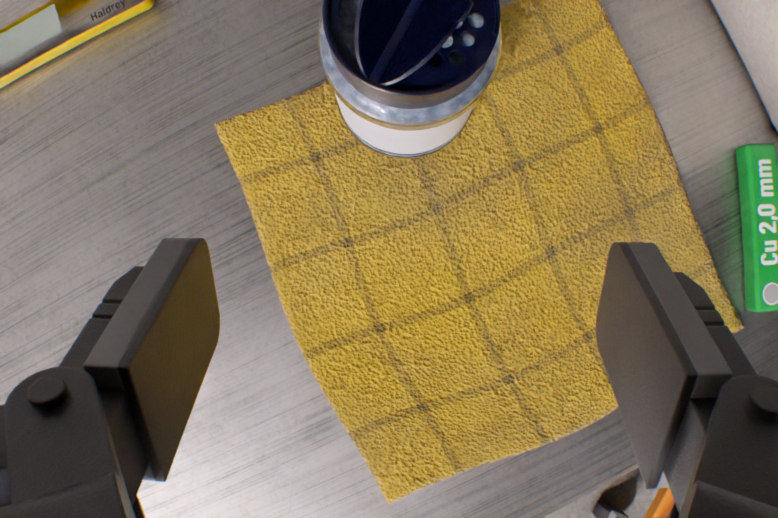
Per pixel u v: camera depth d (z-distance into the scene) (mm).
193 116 362
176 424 94
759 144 345
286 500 365
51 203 363
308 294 362
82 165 363
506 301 362
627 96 359
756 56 339
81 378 74
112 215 363
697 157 360
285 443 364
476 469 364
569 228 360
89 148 362
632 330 97
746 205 351
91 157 362
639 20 359
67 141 362
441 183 361
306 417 364
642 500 1216
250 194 361
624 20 359
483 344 362
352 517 365
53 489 59
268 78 361
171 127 362
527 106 360
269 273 363
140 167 362
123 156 362
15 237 364
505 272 361
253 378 364
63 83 362
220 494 365
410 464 362
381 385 363
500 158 360
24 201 363
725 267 361
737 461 62
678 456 80
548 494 364
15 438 65
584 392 362
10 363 365
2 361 365
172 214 363
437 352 362
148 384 84
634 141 359
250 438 364
